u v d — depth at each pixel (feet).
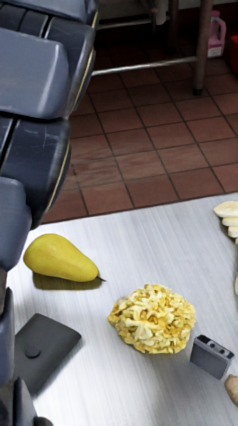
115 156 6.810
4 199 0.559
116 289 2.248
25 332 2.018
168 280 2.268
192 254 2.353
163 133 7.069
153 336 1.974
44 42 0.629
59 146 0.579
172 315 1.979
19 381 0.732
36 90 0.598
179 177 6.514
